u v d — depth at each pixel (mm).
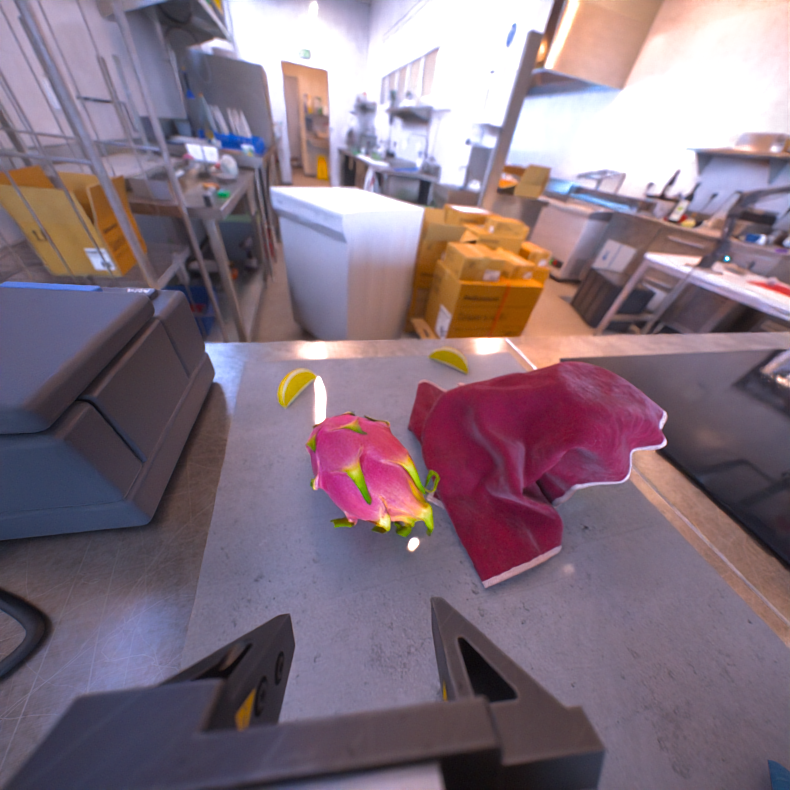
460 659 85
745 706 181
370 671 170
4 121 901
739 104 2658
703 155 2819
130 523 201
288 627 101
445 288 1812
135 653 164
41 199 704
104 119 1535
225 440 279
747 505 295
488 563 215
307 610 188
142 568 194
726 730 171
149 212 1087
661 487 305
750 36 2562
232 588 192
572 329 2797
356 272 1527
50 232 757
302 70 7305
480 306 1759
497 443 242
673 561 245
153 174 1256
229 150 2372
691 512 286
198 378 291
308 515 234
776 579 246
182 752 50
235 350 387
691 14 2924
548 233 3935
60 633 166
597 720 167
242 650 84
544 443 235
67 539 201
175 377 248
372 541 226
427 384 359
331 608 191
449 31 2847
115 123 1627
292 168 9932
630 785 151
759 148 2434
